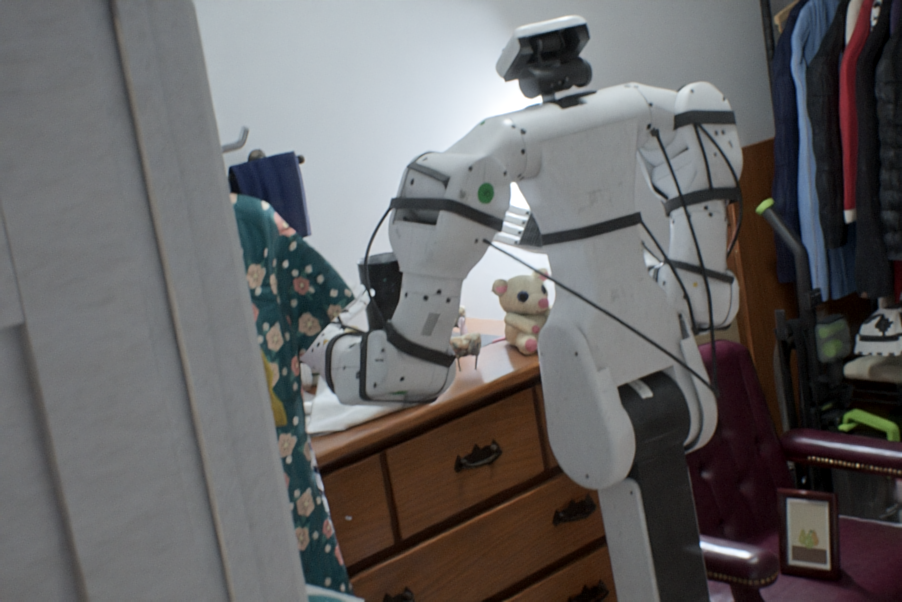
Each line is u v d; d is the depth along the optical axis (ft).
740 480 11.631
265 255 7.201
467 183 7.399
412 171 7.663
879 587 10.370
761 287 13.084
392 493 8.940
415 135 10.826
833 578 10.456
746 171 12.901
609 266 7.920
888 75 11.724
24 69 4.105
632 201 8.022
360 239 10.542
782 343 12.404
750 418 11.762
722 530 11.427
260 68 9.933
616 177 7.968
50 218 4.176
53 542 4.287
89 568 4.309
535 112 7.790
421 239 7.468
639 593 8.205
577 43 7.973
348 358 7.787
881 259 12.278
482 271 11.312
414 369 7.627
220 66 9.731
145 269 4.538
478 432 9.346
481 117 11.236
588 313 7.858
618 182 7.974
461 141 7.710
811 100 12.263
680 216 8.208
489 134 7.626
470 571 9.355
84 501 4.288
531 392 9.635
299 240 7.357
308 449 7.469
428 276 7.493
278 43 10.018
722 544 10.084
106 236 4.283
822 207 12.464
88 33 4.213
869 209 12.204
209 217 4.677
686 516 8.197
